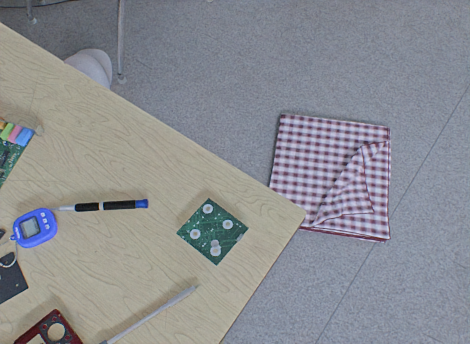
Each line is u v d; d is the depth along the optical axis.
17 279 0.602
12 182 0.667
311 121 1.554
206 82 1.654
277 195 0.655
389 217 1.420
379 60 1.693
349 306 1.301
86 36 1.754
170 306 0.582
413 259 1.360
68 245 0.624
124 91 1.639
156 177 0.669
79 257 0.617
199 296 0.593
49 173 0.673
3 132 0.686
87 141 0.697
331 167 1.476
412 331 1.270
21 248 0.623
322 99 1.617
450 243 1.381
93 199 0.654
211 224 0.625
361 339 1.262
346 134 1.531
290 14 1.797
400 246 1.378
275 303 1.306
